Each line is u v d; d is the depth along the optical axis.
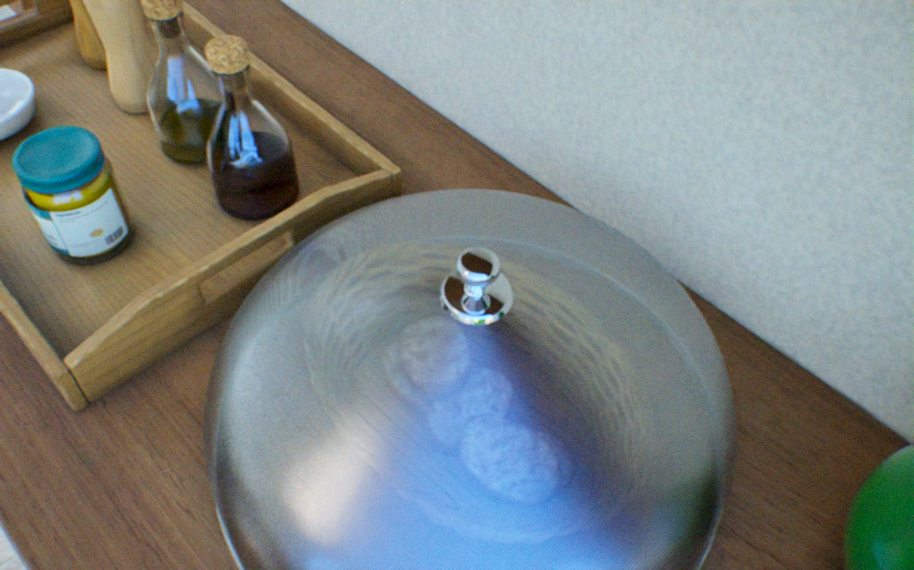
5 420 0.582
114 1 0.707
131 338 0.584
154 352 0.609
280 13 0.926
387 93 0.837
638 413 0.518
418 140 0.791
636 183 0.670
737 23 0.523
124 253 0.675
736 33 0.528
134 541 0.528
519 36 0.682
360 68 0.863
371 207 0.634
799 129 0.530
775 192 0.570
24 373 0.608
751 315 0.650
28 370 0.610
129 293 0.648
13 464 0.561
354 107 0.821
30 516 0.537
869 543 0.443
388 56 0.846
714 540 0.539
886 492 0.448
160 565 0.519
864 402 0.610
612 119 0.652
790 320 0.622
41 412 0.587
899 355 0.564
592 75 0.643
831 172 0.529
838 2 0.468
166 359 0.620
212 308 0.627
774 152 0.554
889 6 0.448
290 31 0.903
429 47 0.784
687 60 0.567
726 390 0.566
